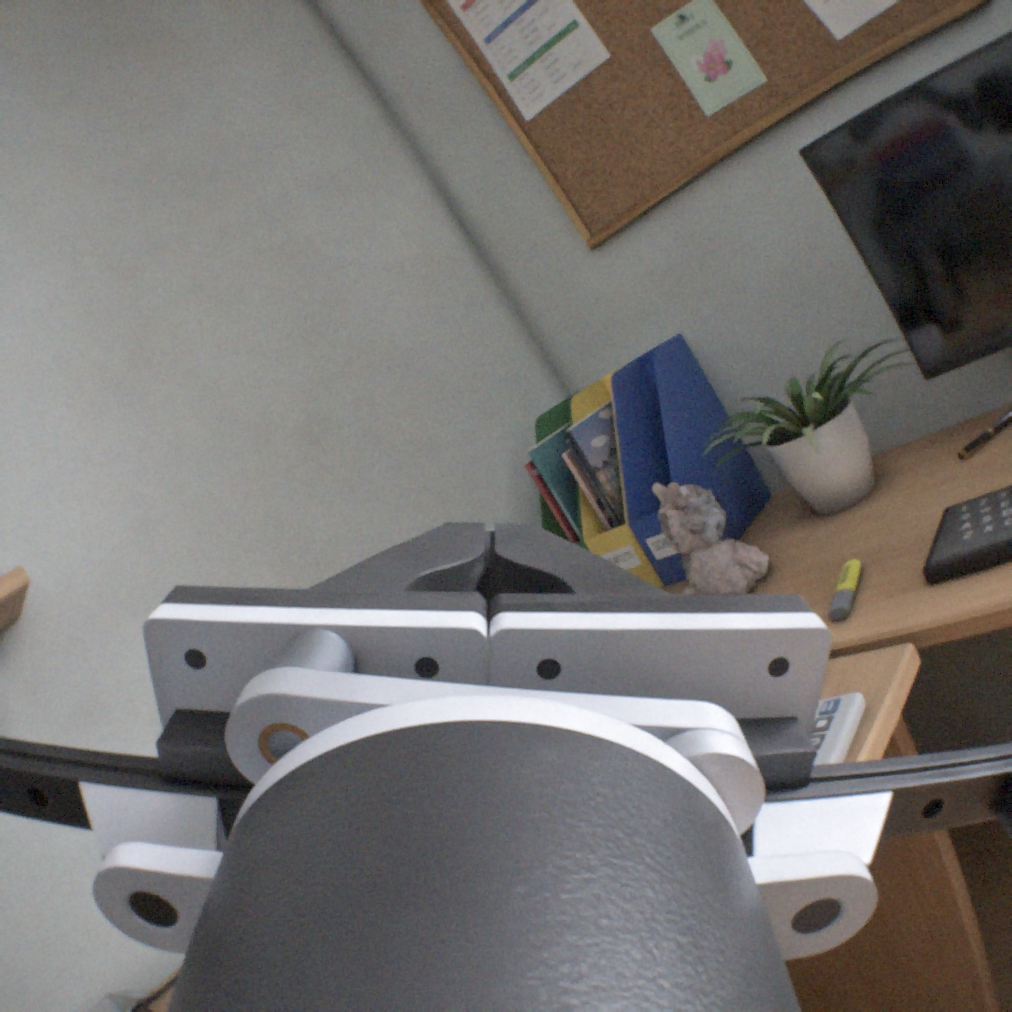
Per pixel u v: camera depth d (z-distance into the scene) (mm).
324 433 1184
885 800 90
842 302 1118
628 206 1250
